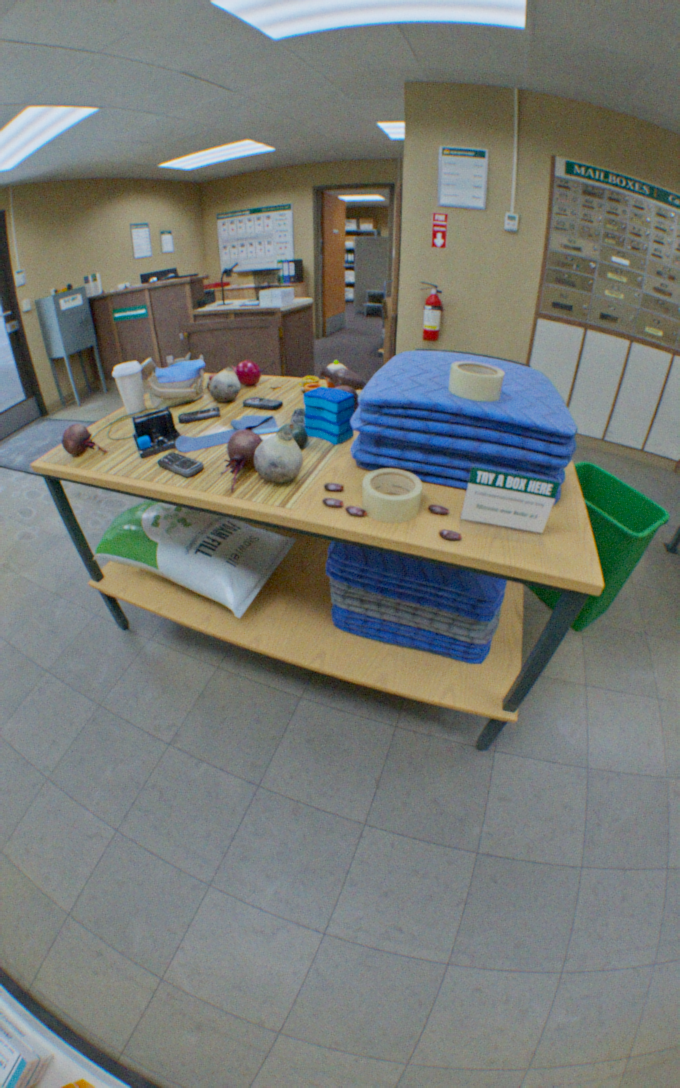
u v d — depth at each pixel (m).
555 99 1.191
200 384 1.144
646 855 0.716
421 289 2.284
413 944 0.643
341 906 0.725
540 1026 0.403
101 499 2.056
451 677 0.952
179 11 0.485
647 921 0.559
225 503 0.722
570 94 1.098
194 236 4.394
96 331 3.355
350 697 1.189
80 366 3.536
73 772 0.930
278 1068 0.361
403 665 0.983
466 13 0.573
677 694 1.103
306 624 1.085
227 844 0.835
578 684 1.185
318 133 2.523
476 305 2.289
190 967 0.567
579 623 1.327
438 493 0.747
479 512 0.652
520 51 0.796
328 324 5.201
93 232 2.978
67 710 1.087
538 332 2.252
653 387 2.142
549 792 0.920
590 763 0.969
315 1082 0.331
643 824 0.790
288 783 0.976
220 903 0.713
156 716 1.109
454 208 1.927
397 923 0.688
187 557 1.048
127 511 1.159
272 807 0.922
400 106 1.838
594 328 2.084
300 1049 0.414
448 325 2.438
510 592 1.172
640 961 0.468
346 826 0.887
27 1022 0.224
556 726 1.077
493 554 0.613
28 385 3.037
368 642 1.039
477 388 0.668
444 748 1.052
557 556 0.609
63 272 2.880
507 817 0.880
